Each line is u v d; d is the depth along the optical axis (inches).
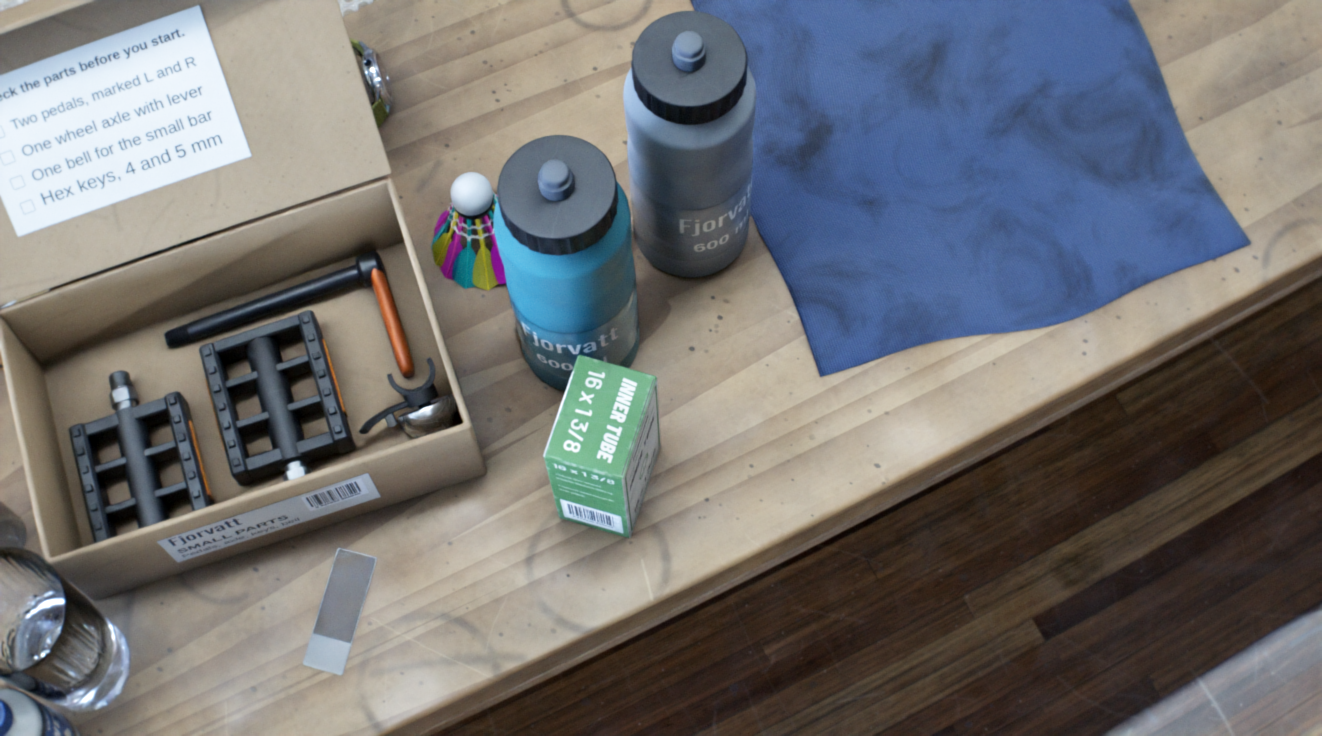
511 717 73.74
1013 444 77.69
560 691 74.12
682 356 43.22
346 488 39.93
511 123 45.81
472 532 41.68
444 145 45.62
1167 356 69.47
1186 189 44.54
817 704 73.59
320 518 41.17
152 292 42.28
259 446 42.42
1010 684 73.62
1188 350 79.14
